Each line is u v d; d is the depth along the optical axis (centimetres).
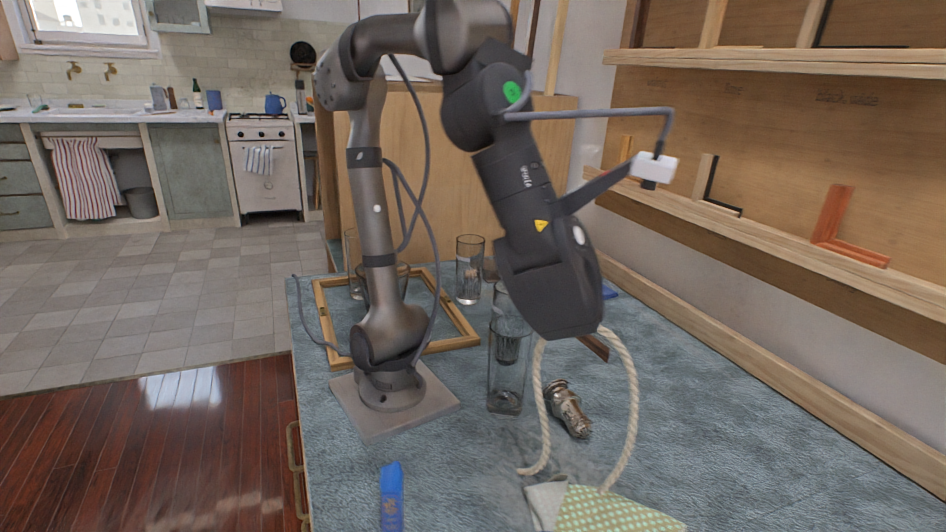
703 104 93.2
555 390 74.5
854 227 71.2
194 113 372.0
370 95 60.9
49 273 305.6
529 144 45.2
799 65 68.9
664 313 106.0
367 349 66.7
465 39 42.0
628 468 65.6
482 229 134.5
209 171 376.7
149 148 354.7
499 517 57.6
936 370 65.5
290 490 163.4
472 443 68.5
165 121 348.3
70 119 327.7
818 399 76.6
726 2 83.3
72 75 365.3
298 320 97.5
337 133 109.8
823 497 62.6
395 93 110.9
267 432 187.6
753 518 59.2
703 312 101.5
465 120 44.5
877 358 72.0
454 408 74.1
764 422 75.6
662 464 66.6
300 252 356.9
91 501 155.9
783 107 78.9
